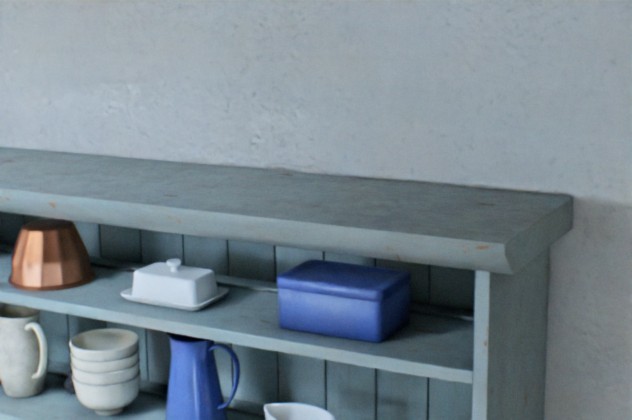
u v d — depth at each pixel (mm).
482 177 1984
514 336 1790
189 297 2028
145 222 1919
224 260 2238
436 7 1962
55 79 2408
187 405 2079
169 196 1941
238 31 2162
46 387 2364
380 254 1723
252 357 2253
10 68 2463
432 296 2033
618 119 1846
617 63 1828
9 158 2340
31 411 2238
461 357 1768
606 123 1856
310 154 2140
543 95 1899
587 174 1889
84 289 2164
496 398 1740
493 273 1671
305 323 1895
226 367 2289
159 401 2283
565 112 1887
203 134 2251
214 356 2109
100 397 2171
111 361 2156
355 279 1890
